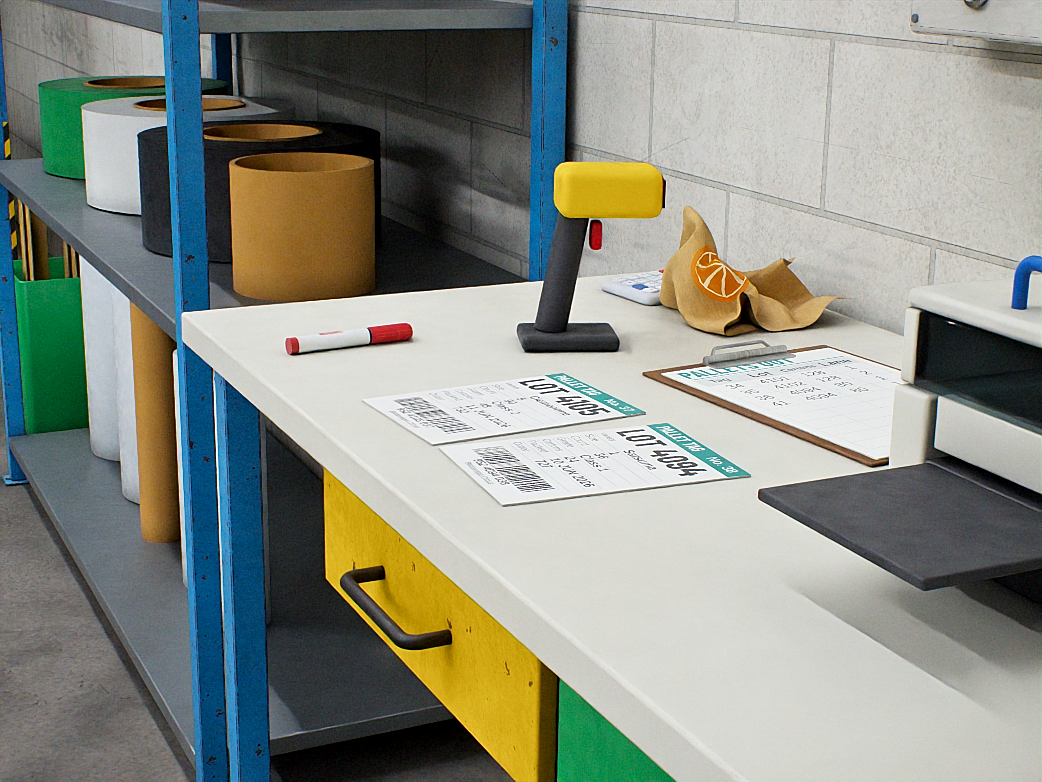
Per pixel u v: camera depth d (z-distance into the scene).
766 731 0.893
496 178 2.711
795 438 1.404
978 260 1.676
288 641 2.853
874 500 1.057
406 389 1.536
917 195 1.751
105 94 3.443
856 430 1.411
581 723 1.053
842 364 1.623
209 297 2.255
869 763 0.860
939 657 0.987
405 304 1.876
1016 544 0.985
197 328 1.767
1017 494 1.072
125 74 5.110
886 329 1.823
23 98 6.890
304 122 2.986
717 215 2.112
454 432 1.401
